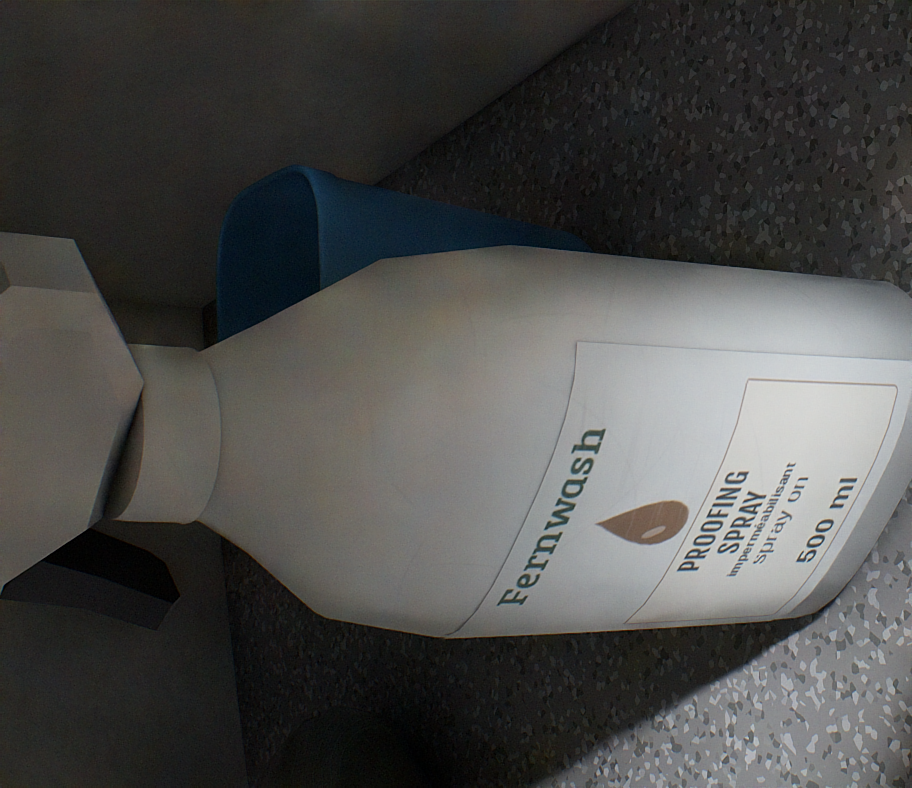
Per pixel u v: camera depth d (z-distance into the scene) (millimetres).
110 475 323
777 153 489
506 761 551
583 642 528
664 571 399
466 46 557
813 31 484
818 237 473
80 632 662
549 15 546
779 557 419
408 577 360
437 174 616
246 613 691
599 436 366
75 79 531
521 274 365
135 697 667
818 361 401
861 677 443
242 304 511
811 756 452
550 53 572
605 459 370
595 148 550
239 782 681
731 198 501
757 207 492
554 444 361
